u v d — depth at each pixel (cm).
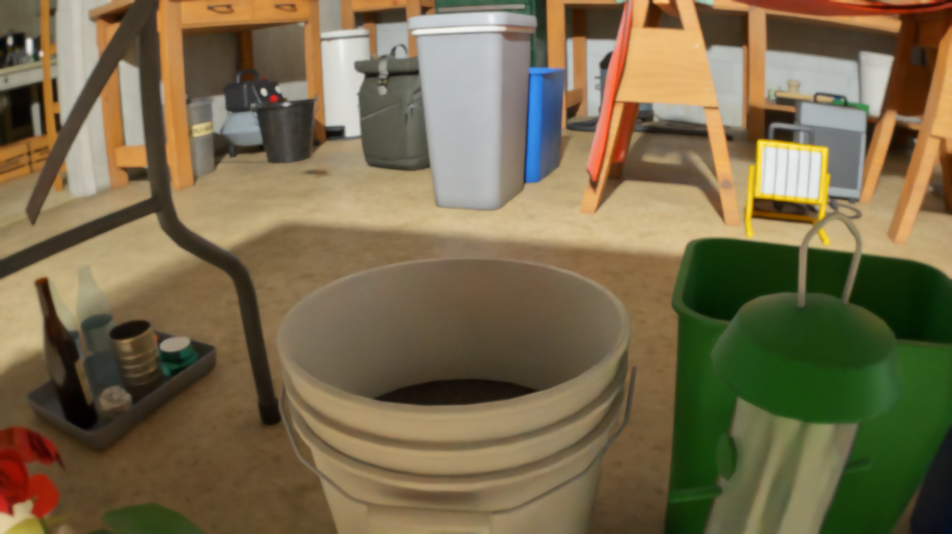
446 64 167.5
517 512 45.1
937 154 262.8
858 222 163.4
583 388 42.7
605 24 375.9
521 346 68.2
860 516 39.8
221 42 306.8
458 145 175.6
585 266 135.3
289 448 75.2
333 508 51.7
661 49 151.7
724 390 40.7
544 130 209.7
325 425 43.5
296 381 46.6
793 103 297.2
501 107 170.0
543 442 43.1
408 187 212.4
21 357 94.7
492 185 177.2
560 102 226.4
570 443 45.0
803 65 336.7
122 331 84.7
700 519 45.9
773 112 354.5
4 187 291.6
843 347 21.7
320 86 313.7
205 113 248.9
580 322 61.7
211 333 107.3
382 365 67.5
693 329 40.8
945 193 176.3
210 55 300.7
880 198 192.4
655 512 62.0
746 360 23.8
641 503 63.7
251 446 75.2
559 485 43.7
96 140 237.5
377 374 67.3
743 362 23.9
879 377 20.9
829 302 24.0
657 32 150.5
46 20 225.6
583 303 61.0
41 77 318.4
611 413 49.1
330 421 43.8
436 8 364.4
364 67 236.0
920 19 150.5
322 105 317.9
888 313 50.0
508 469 42.8
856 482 38.9
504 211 179.4
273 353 100.2
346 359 63.6
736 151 275.3
